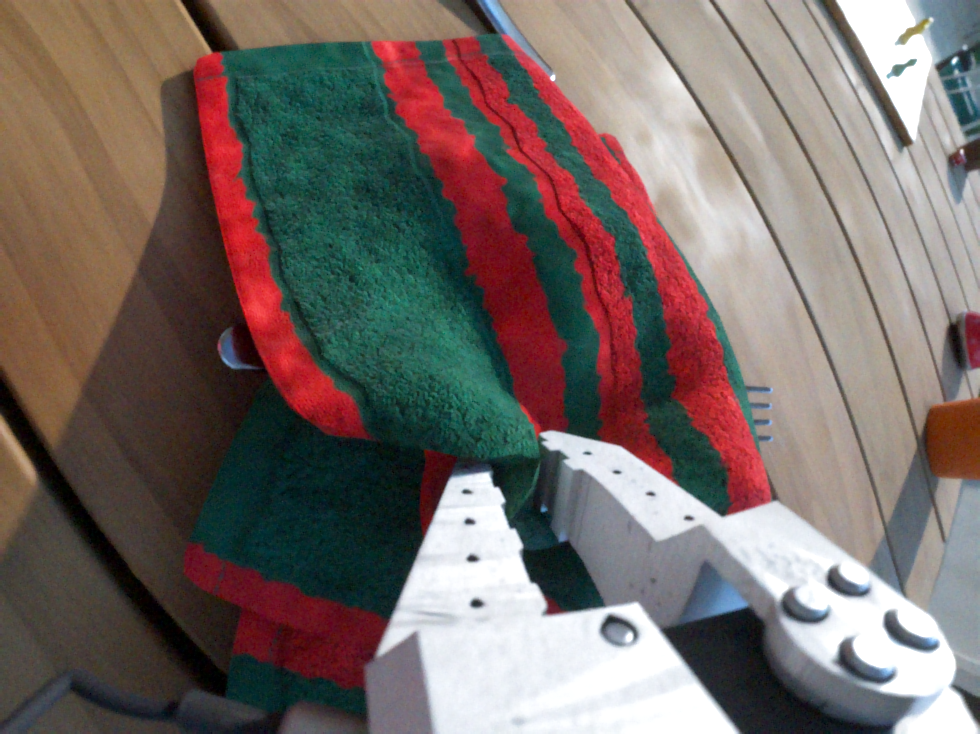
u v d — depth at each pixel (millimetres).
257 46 136
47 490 99
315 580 106
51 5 109
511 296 129
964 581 511
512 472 106
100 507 103
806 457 235
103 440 106
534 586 69
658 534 80
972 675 426
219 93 126
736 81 260
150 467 111
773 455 220
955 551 547
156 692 101
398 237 127
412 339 111
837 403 258
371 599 108
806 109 305
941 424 327
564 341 127
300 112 135
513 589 68
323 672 102
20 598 91
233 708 52
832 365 262
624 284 133
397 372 102
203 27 138
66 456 101
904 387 321
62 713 91
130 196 116
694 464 113
